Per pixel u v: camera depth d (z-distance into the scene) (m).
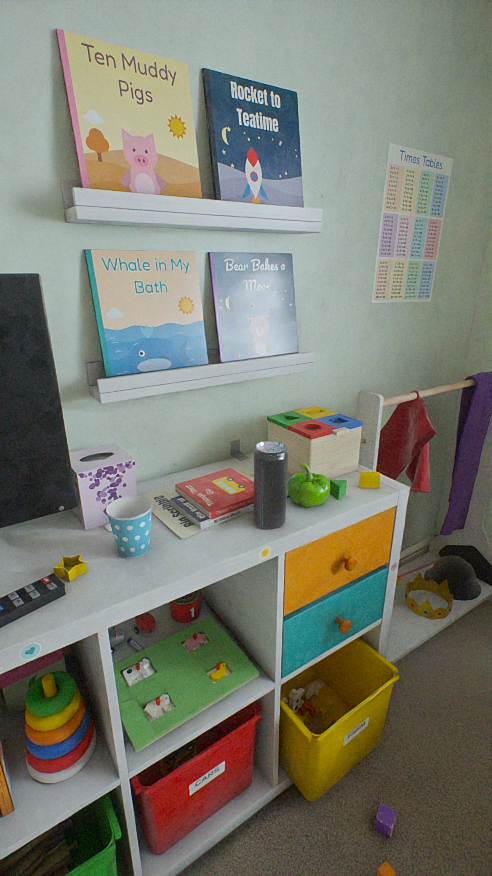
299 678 1.412
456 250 1.526
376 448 1.235
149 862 0.985
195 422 1.150
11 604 0.666
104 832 0.938
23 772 0.822
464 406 1.529
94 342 0.950
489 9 1.287
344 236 1.240
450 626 1.671
